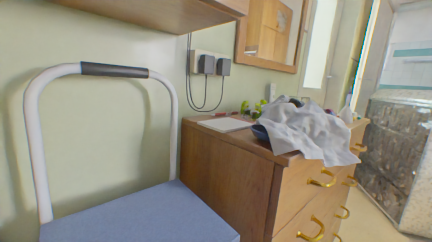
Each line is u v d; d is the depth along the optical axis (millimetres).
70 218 336
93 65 325
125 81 454
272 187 352
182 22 401
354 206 1453
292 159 321
